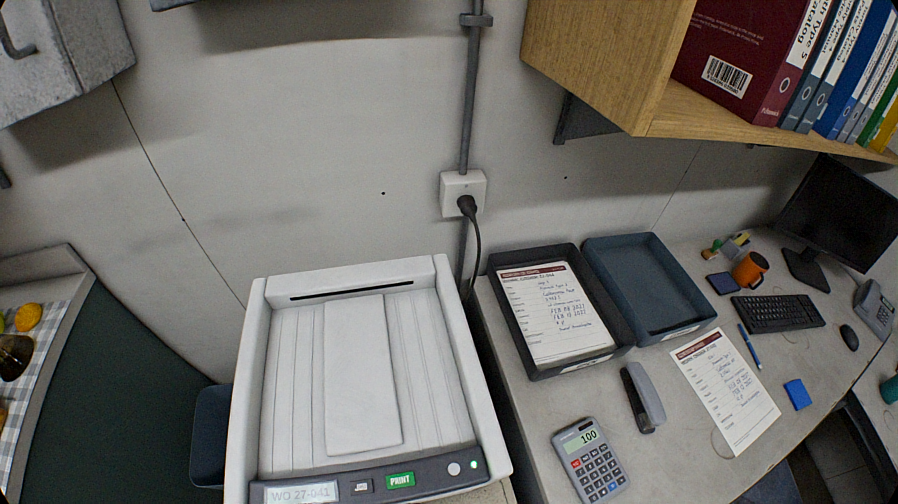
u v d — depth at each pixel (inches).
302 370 18.81
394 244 28.12
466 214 22.55
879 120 15.10
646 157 27.24
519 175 25.63
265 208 22.20
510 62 18.67
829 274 34.53
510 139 22.93
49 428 13.12
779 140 12.91
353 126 19.52
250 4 12.96
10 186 13.34
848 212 27.14
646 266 33.73
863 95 12.56
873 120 15.56
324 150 20.21
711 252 34.89
